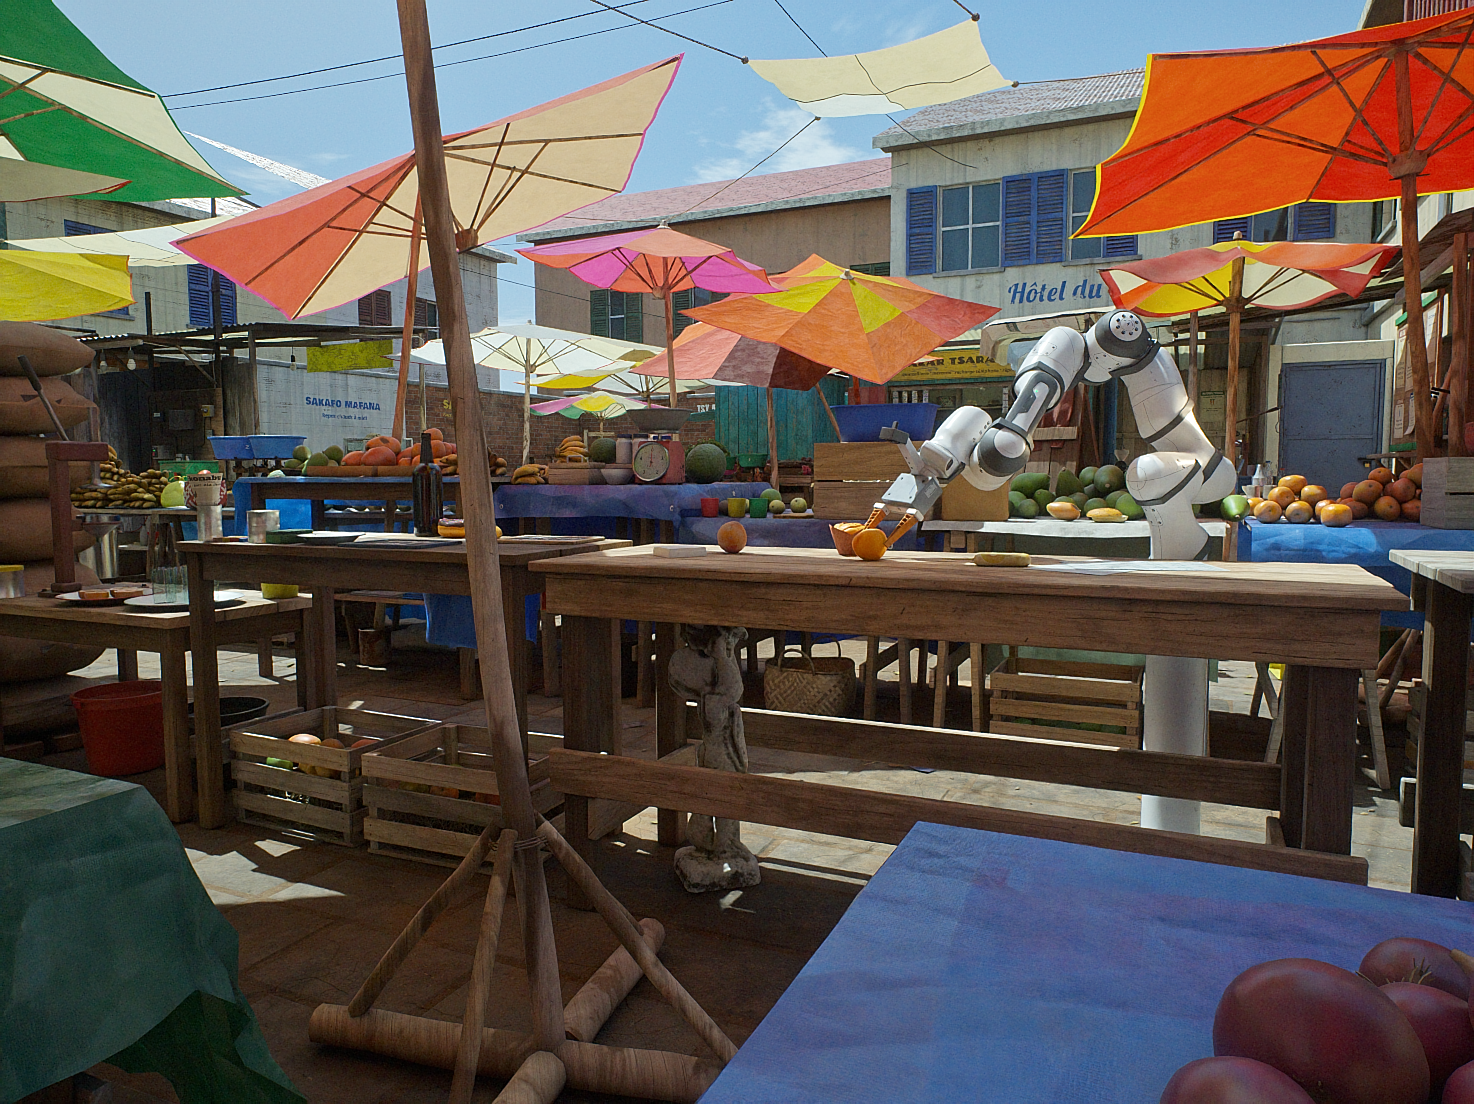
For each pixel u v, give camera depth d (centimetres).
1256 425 1178.0
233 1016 96.3
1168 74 292.8
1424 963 44.8
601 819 208.8
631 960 176.3
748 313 800.2
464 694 405.7
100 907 86.5
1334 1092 36.7
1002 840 72.3
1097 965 54.0
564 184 534.1
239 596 286.5
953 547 330.1
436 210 145.1
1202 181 432.2
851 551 213.9
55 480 296.6
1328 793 149.6
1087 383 222.6
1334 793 149.2
